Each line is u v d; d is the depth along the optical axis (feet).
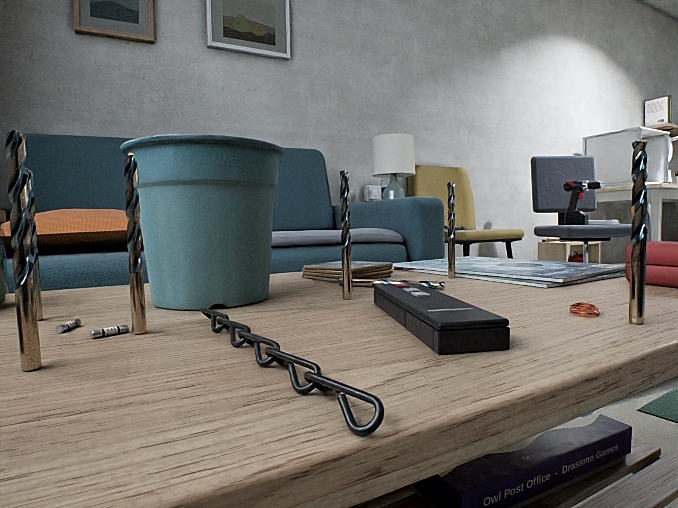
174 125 6.138
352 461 0.477
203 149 1.220
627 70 11.581
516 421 0.606
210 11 6.180
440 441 0.538
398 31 7.893
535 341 0.875
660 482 1.651
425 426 0.529
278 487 0.435
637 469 1.911
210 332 1.023
